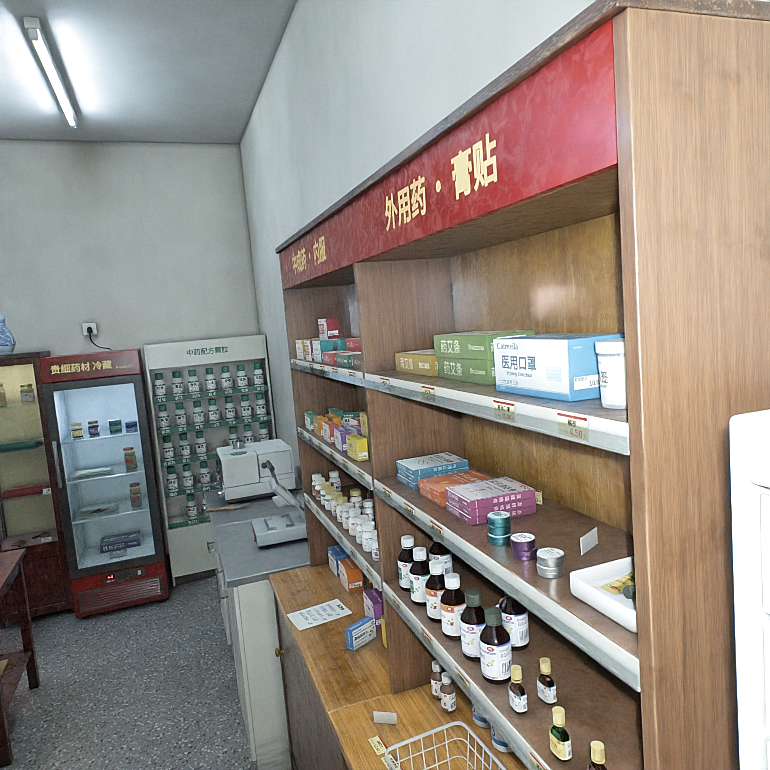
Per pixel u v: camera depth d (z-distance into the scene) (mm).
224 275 4785
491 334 1072
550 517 1163
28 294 4341
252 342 4578
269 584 2478
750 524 460
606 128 634
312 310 2410
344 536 1921
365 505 1999
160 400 4386
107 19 2753
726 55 635
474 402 982
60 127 4075
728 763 710
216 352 4494
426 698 1580
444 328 1580
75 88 3469
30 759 2775
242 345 4555
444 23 1488
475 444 1556
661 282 628
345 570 2228
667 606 662
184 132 4372
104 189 4457
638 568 664
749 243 665
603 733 961
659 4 603
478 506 1151
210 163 4691
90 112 3849
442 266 1565
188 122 4172
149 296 4611
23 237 4306
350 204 1460
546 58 698
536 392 892
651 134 611
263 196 4051
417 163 1078
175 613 4078
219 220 4743
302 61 2748
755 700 474
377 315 1515
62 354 4440
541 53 701
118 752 2767
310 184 2866
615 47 610
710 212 644
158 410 4575
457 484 1320
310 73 2648
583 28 633
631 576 859
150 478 4151
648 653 665
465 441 1607
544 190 744
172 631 3836
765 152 663
